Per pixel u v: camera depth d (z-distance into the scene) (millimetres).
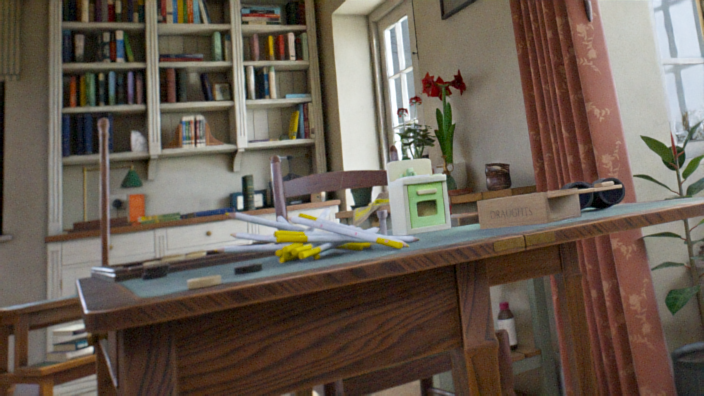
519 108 2756
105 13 4211
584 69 2192
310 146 4878
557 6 2282
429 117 3443
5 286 3809
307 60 4789
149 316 591
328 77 4780
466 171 3124
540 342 2480
